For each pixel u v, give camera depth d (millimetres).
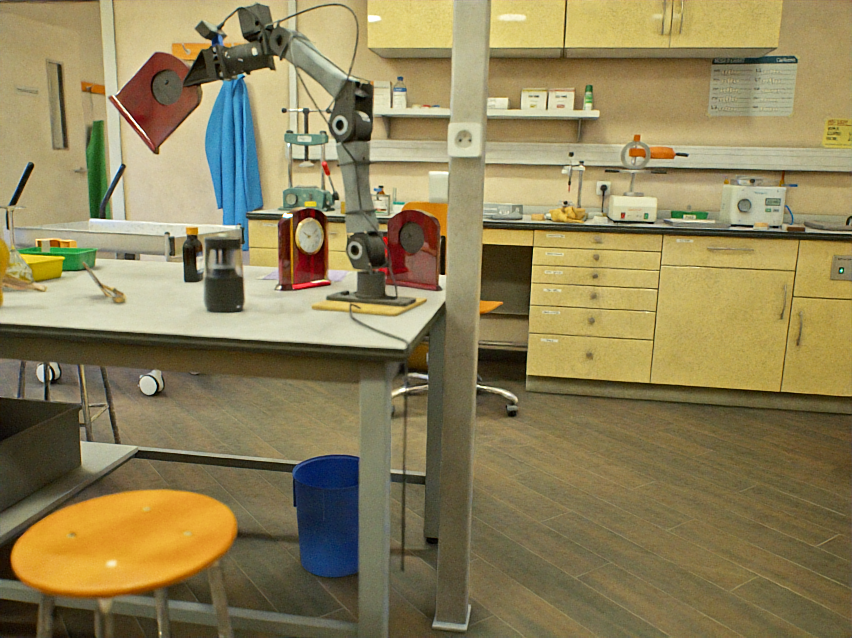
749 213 3560
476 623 1844
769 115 3884
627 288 3558
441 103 4148
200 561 1108
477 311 1679
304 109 3924
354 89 1542
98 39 6149
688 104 3939
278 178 4388
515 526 2351
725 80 3886
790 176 3926
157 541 1169
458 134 1563
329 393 3679
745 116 3905
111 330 1356
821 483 2741
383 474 1367
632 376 3636
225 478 2656
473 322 1666
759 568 2136
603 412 3492
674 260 3496
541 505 2504
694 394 3663
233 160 4303
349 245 1606
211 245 1498
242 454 2879
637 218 3645
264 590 1964
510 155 4084
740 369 3545
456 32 1550
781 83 3845
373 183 4300
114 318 1447
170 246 3284
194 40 4308
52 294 1688
